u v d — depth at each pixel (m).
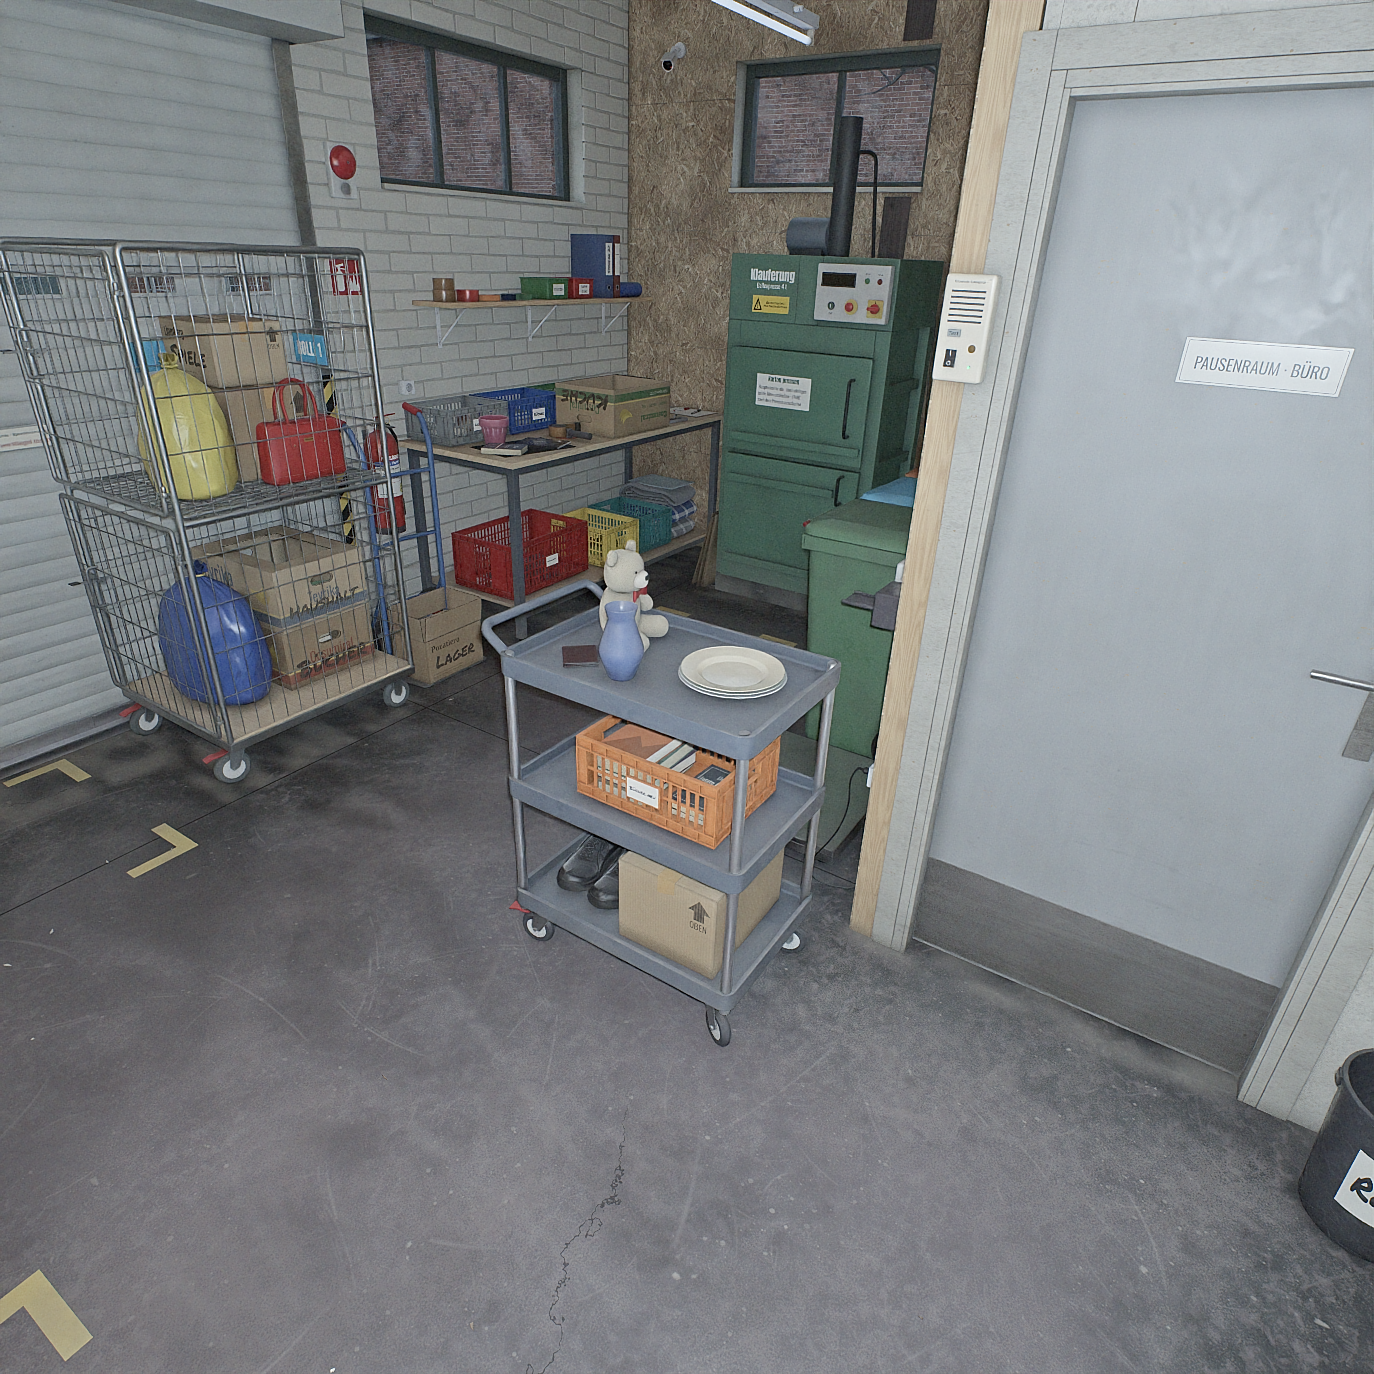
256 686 3.112
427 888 2.595
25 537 2.958
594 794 2.122
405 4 3.636
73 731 3.256
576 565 4.762
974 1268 1.663
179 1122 1.880
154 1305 1.556
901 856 2.300
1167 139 1.517
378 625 4.365
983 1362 1.520
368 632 3.501
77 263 2.869
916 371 4.454
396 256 3.928
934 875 2.343
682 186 4.894
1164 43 1.423
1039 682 1.993
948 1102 1.992
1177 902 1.999
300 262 3.501
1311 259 1.469
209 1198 1.734
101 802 2.929
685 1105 1.962
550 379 4.976
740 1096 1.988
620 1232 1.702
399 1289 1.595
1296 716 1.729
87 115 2.787
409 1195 1.754
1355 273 1.445
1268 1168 1.869
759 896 2.205
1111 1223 1.750
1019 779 2.107
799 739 3.310
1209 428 1.636
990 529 1.904
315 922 2.449
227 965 2.292
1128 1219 1.758
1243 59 1.378
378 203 3.783
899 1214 1.753
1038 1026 2.200
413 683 3.785
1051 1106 1.991
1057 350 1.730
